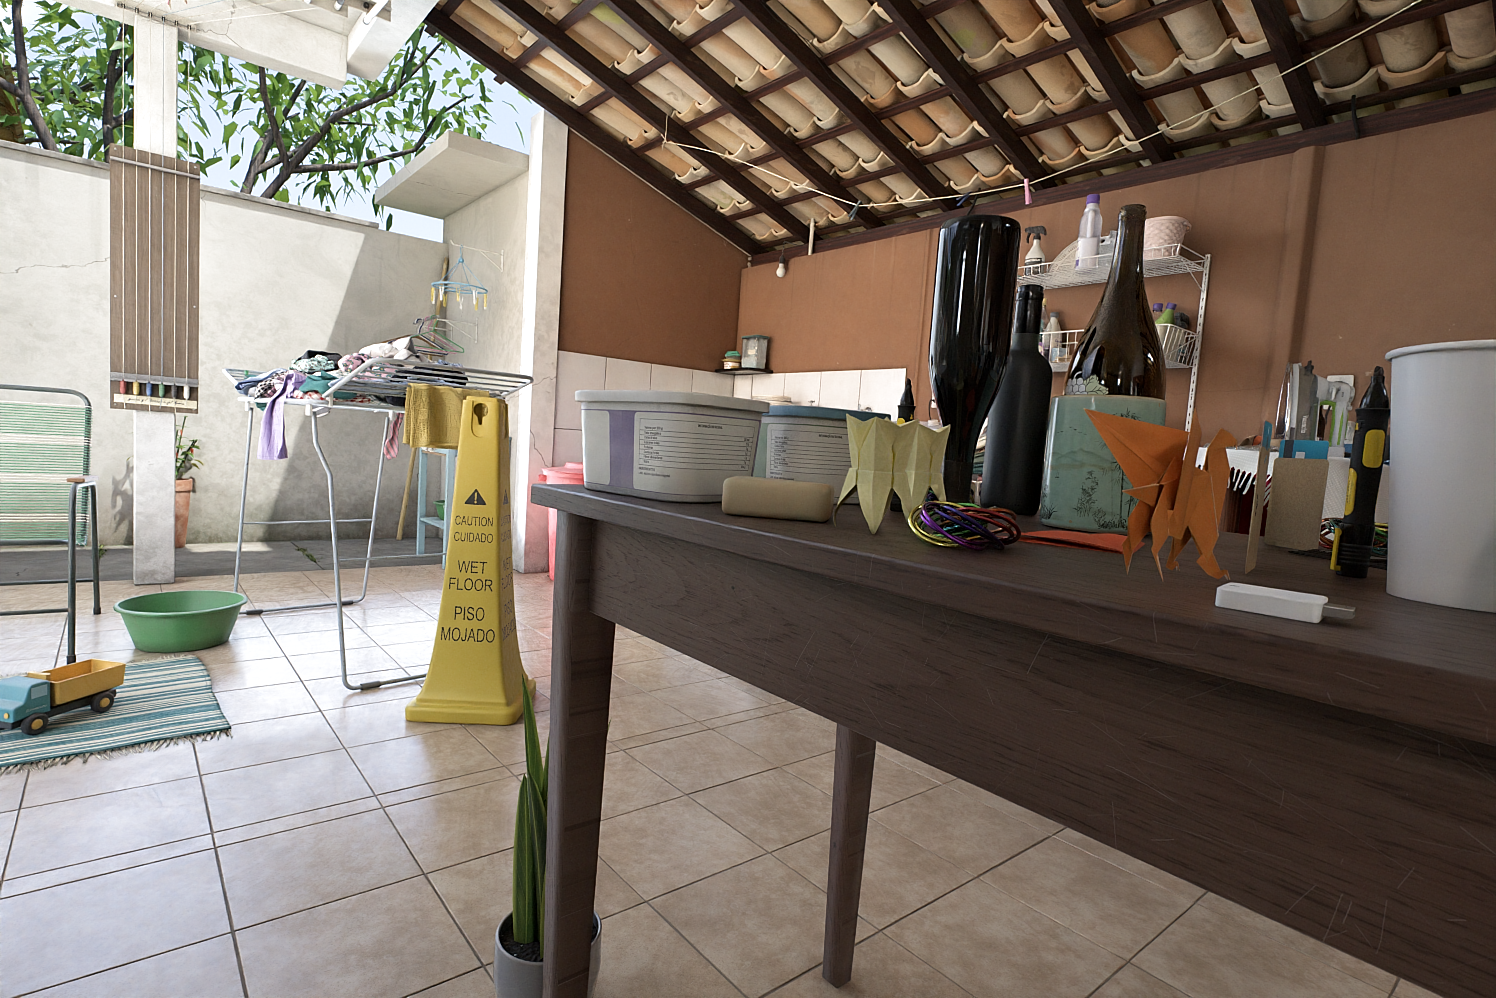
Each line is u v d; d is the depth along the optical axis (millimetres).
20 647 2497
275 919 1251
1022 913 1406
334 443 5013
